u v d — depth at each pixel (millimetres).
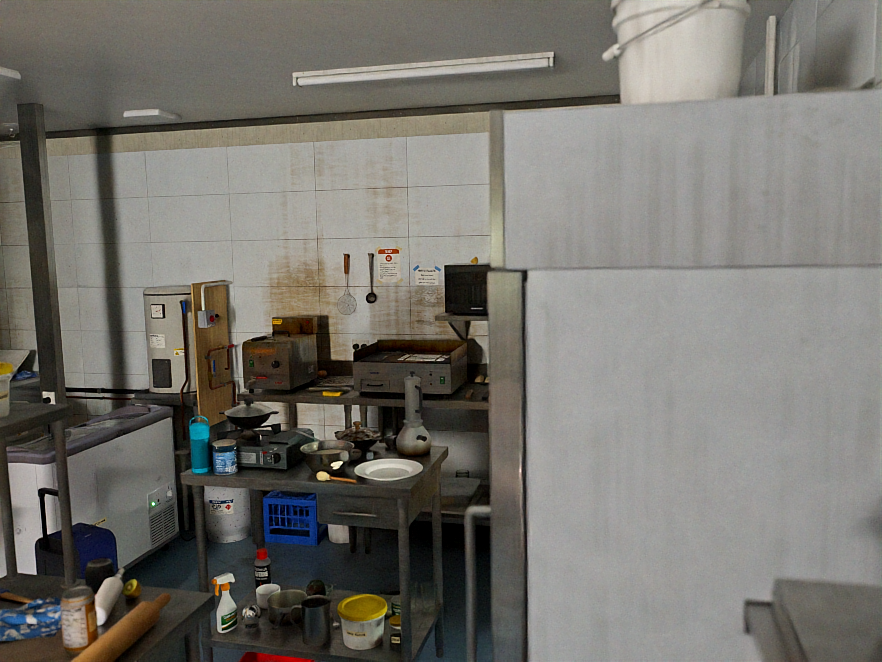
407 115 4573
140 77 3565
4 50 3032
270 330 4962
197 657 1849
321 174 4750
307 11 2598
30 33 2799
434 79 3740
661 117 1134
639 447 1199
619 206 1164
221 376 4894
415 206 4626
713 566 1193
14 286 5418
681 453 1184
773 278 1122
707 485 1180
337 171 4722
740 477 1167
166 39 2916
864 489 1125
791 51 2608
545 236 1197
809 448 1137
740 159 1114
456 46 3109
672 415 1181
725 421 1163
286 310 4917
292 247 4856
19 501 3470
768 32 2781
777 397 1140
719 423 1165
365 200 4699
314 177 4764
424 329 4702
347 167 4703
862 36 1788
